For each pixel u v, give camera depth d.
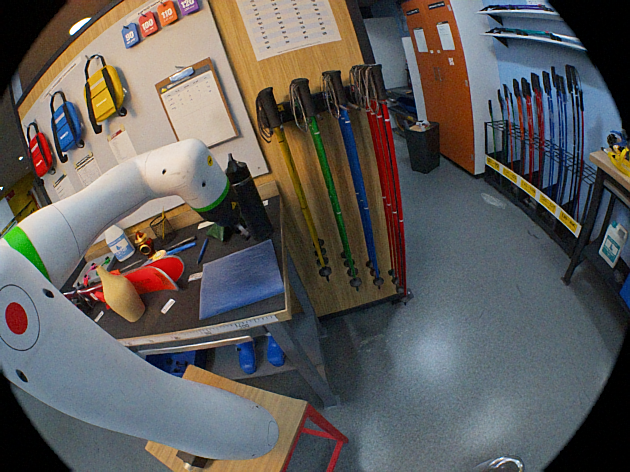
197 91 0.754
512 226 1.664
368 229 0.955
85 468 0.703
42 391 0.078
